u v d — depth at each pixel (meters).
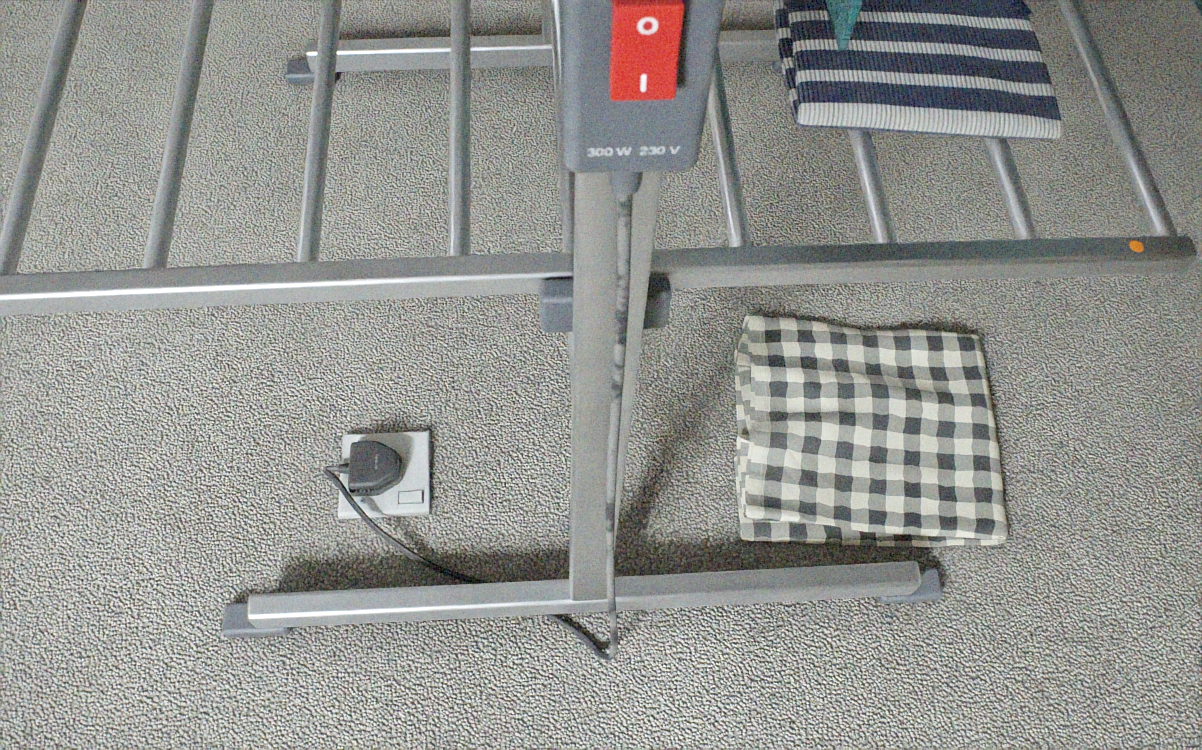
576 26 0.305
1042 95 0.597
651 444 1.045
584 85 0.325
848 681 0.935
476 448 1.037
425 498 0.998
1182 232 1.196
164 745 0.891
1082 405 1.081
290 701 0.913
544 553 0.986
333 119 1.242
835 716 0.920
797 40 0.610
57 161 1.200
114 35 1.301
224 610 0.934
